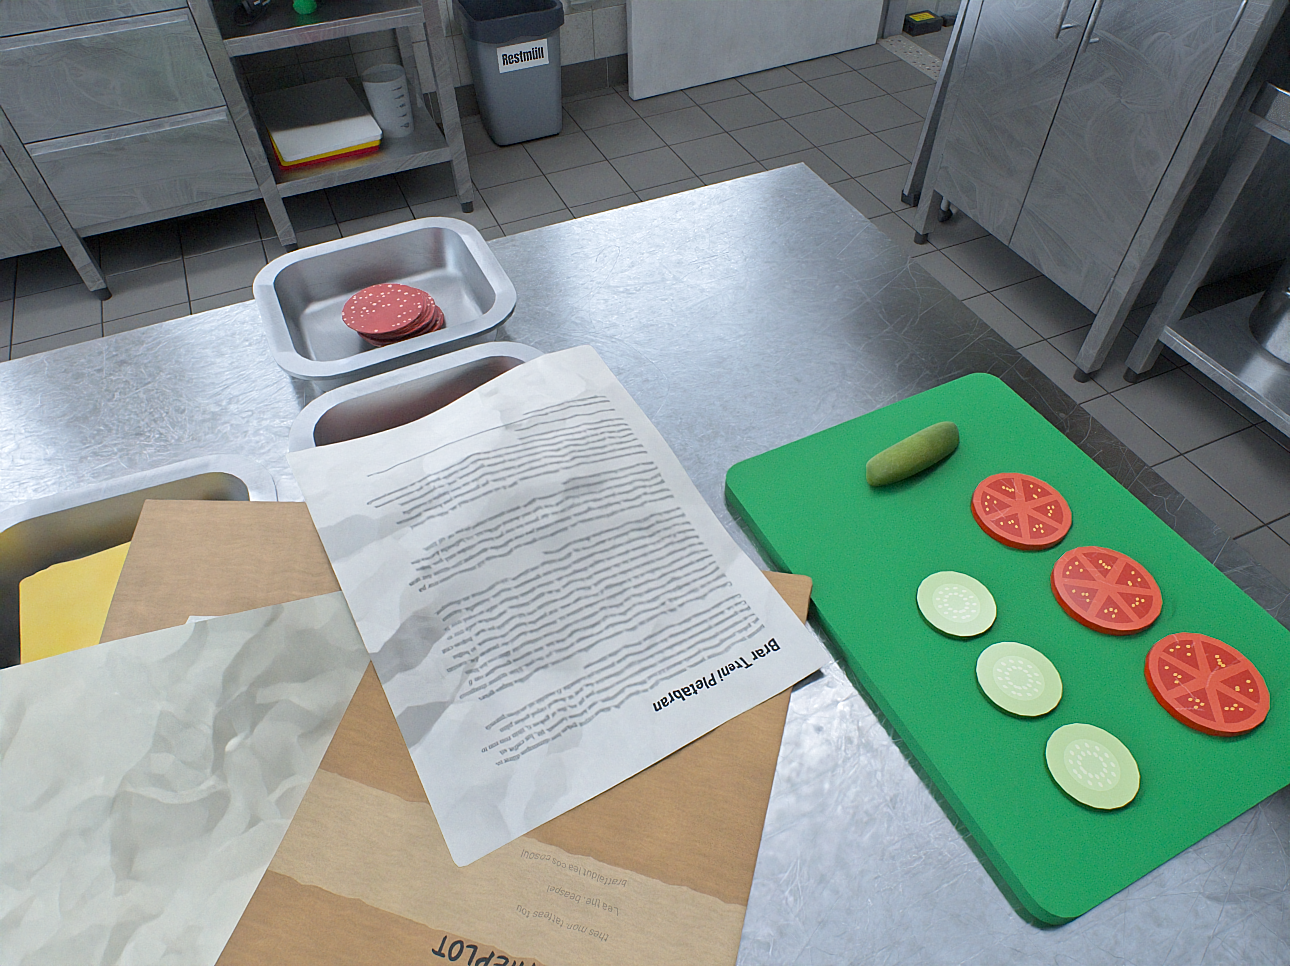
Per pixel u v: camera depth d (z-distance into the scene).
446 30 2.575
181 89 1.900
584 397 0.551
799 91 2.872
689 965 0.367
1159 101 1.517
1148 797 0.403
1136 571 0.482
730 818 0.408
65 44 1.734
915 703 0.437
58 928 0.373
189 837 0.394
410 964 0.365
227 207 2.440
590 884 0.388
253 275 2.219
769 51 2.929
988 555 0.497
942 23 3.210
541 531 0.475
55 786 0.394
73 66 1.791
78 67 1.795
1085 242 1.761
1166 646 0.450
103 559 0.490
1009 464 0.544
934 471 0.541
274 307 0.618
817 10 2.902
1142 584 0.476
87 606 0.469
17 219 1.946
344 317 0.633
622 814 0.410
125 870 0.385
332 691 0.430
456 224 0.686
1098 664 0.450
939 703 0.437
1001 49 1.802
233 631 0.427
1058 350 1.980
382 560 0.453
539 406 0.536
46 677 0.411
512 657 0.448
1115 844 0.389
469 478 0.478
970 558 0.496
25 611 0.467
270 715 0.418
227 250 2.296
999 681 0.440
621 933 0.375
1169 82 1.489
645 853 0.398
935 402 0.583
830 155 2.586
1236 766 0.413
